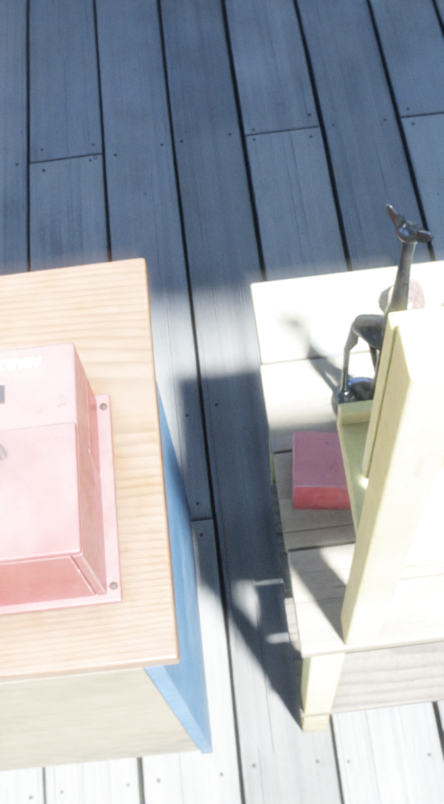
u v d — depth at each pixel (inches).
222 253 89.54
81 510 37.46
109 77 100.63
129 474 44.31
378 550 30.31
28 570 37.48
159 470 44.31
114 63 101.50
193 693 57.52
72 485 37.33
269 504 78.24
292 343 49.48
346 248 89.41
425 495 26.30
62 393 39.70
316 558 44.37
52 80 101.07
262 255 89.52
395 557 31.17
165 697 48.12
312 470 43.13
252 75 99.37
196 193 92.90
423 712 70.15
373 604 36.30
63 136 97.42
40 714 49.13
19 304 48.90
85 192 93.93
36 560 36.61
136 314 48.13
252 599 74.86
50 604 41.51
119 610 41.50
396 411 22.09
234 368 84.04
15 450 38.17
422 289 49.09
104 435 44.93
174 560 55.49
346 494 43.41
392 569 32.37
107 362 47.02
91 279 49.26
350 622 38.79
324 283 50.97
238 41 101.72
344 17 102.28
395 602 43.20
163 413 61.23
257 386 83.10
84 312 48.40
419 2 102.56
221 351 84.88
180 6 104.74
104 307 48.45
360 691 62.80
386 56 99.30
